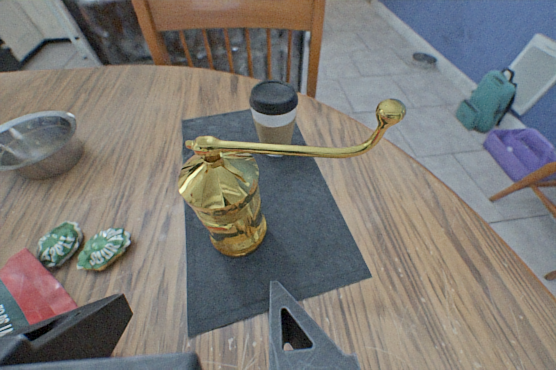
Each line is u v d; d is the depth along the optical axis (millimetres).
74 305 238
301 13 527
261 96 293
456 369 218
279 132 318
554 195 1242
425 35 2158
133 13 671
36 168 321
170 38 754
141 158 375
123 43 713
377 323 240
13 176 352
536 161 1262
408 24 2365
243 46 875
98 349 99
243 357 222
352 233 300
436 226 307
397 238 296
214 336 232
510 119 1511
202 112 448
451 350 227
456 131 1545
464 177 1311
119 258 278
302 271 267
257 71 968
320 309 247
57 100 468
